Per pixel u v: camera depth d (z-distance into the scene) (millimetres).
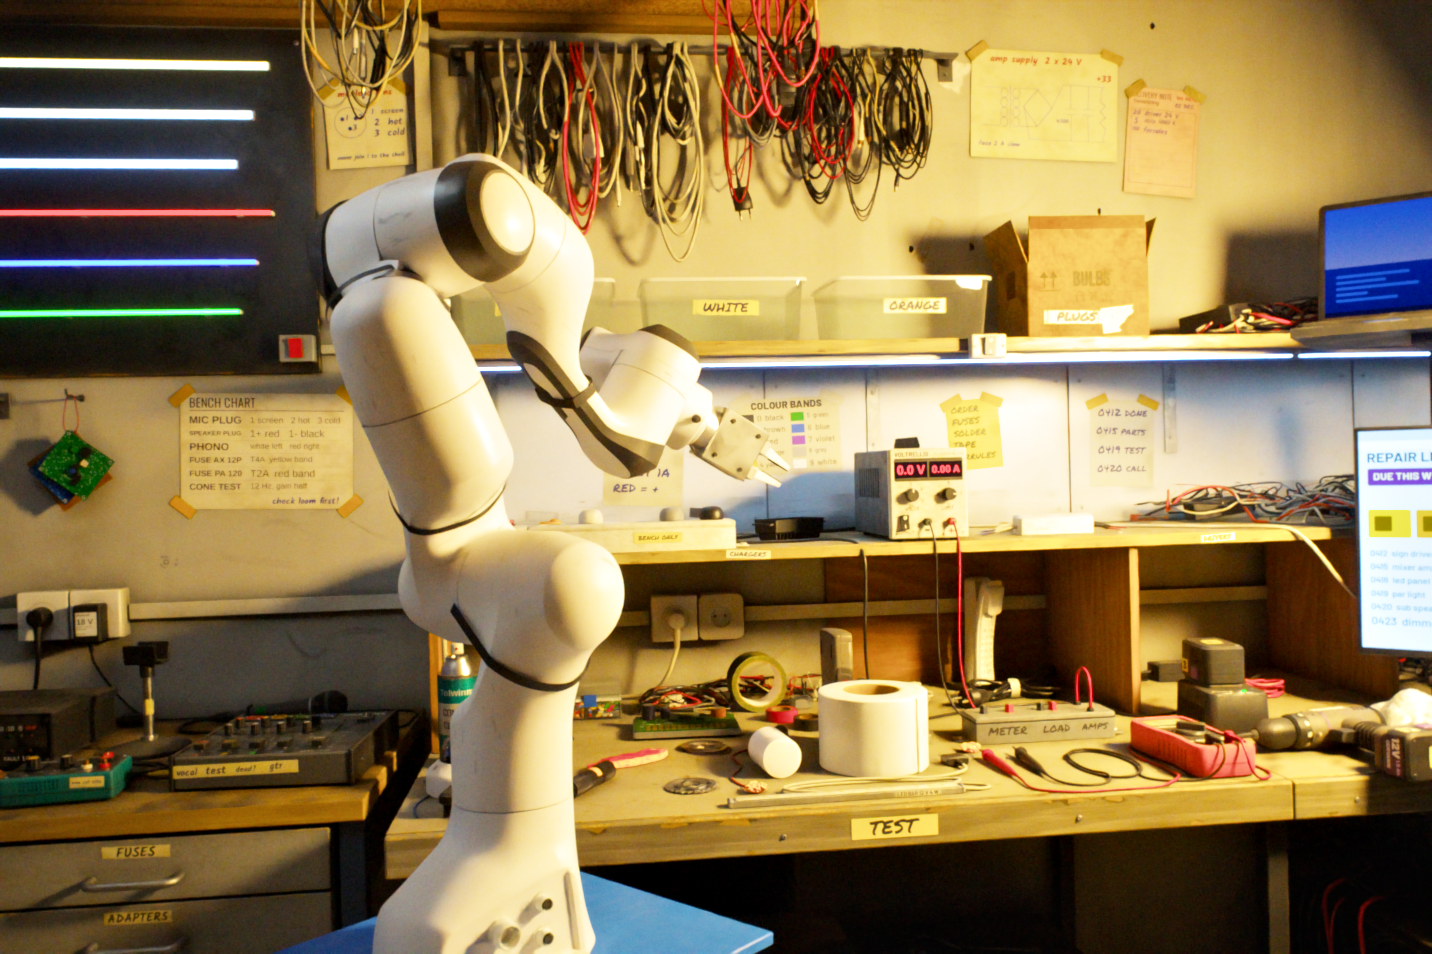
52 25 2020
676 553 1788
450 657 1696
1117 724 1835
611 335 1374
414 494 977
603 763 1571
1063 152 2247
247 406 2075
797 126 2105
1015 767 1595
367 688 2105
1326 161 2316
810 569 2200
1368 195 2327
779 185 2187
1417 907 1783
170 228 2045
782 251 2188
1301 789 1495
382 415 950
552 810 1032
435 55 2110
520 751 1013
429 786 1529
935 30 2220
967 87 2228
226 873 1510
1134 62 2267
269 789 1584
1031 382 2240
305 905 1522
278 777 1585
